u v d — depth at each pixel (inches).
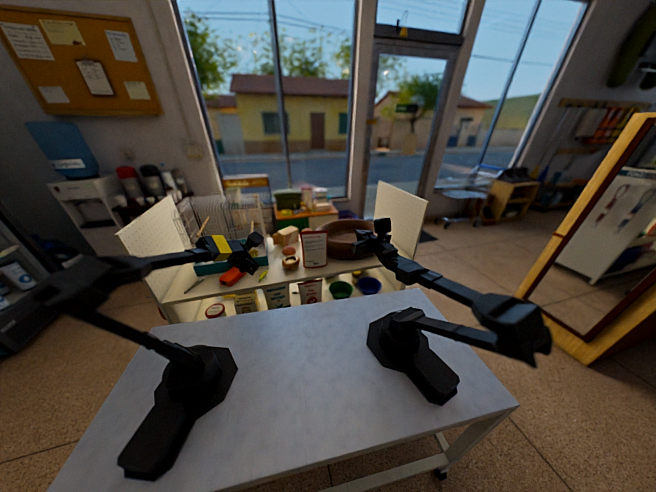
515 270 86.91
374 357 25.74
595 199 45.99
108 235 74.96
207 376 21.31
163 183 79.49
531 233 117.13
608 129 128.65
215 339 27.98
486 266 89.46
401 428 19.66
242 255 25.10
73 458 17.92
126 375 23.93
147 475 16.80
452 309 68.37
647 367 51.73
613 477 35.51
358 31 77.07
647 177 39.46
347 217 113.33
